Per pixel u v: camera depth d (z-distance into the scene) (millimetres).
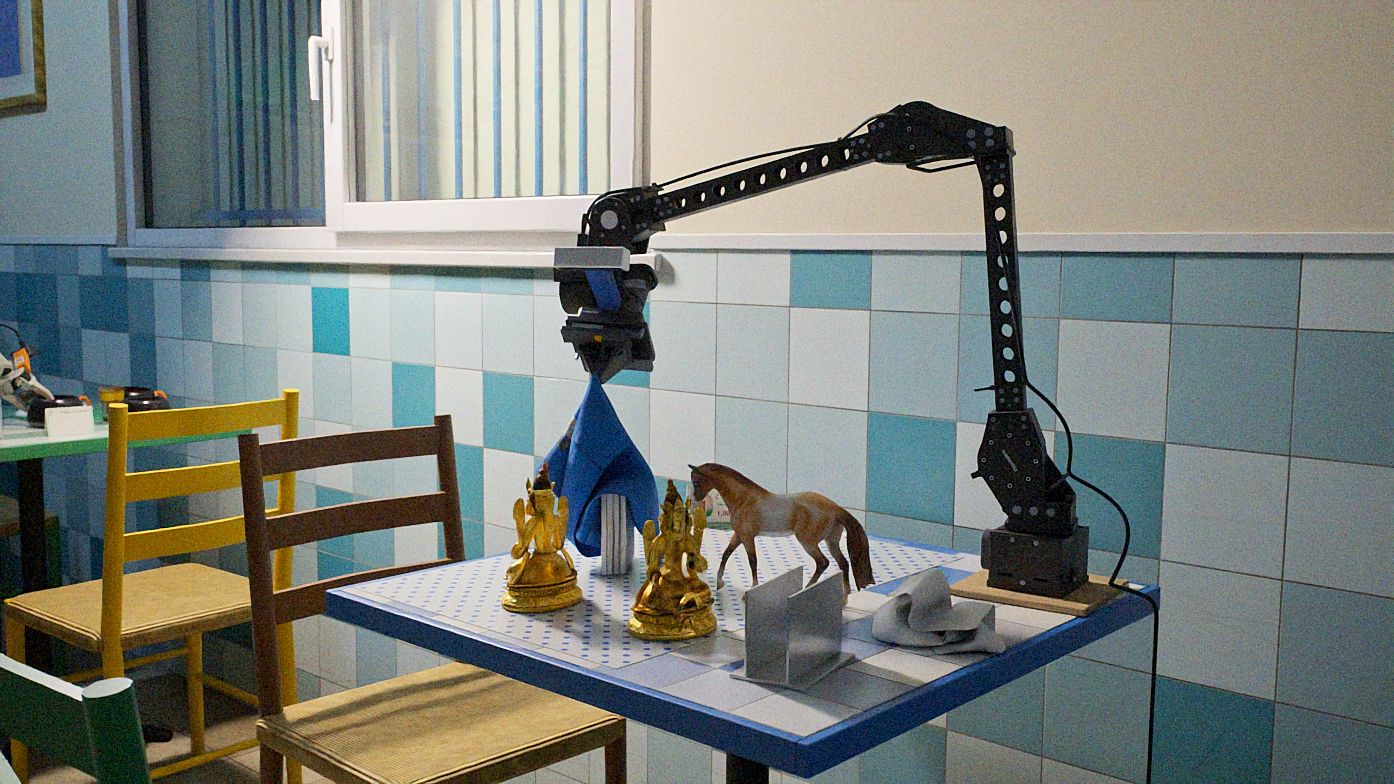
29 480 2930
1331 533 1525
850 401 1967
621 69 2237
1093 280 1696
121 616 2342
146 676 3480
